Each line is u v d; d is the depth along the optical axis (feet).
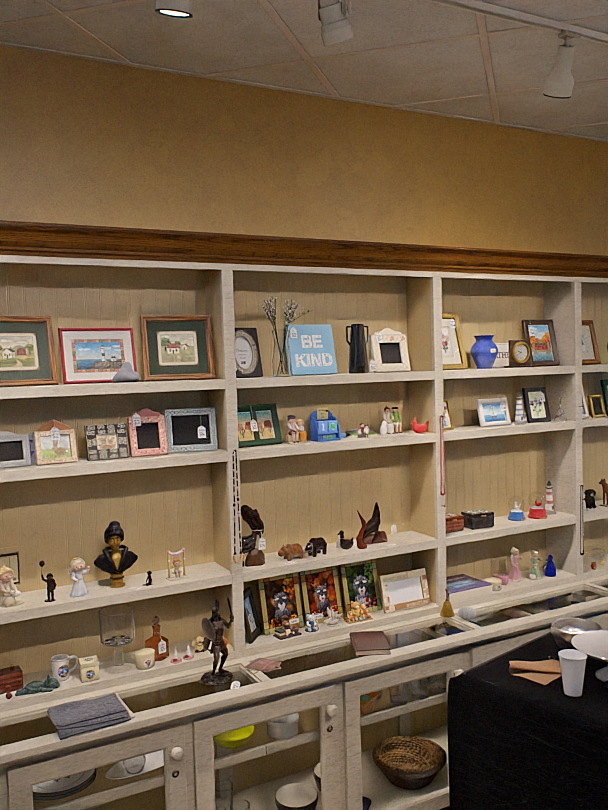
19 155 8.397
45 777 7.311
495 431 10.898
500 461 11.844
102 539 8.954
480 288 11.521
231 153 9.576
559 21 8.089
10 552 8.453
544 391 11.764
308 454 10.222
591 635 8.885
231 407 8.947
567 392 11.820
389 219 10.740
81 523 8.832
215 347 9.221
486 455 11.704
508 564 12.005
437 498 10.446
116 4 7.410
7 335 8.207
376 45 8.576
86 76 8.703
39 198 8.513
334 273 9.543
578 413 11.675
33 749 7.121
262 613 9.614
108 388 8.257
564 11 7.856
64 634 8.788
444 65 9.221
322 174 10.204
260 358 9.461
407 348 10.481
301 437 9.650
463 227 11.372
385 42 8.502
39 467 8.011
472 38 8.436
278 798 9.306
